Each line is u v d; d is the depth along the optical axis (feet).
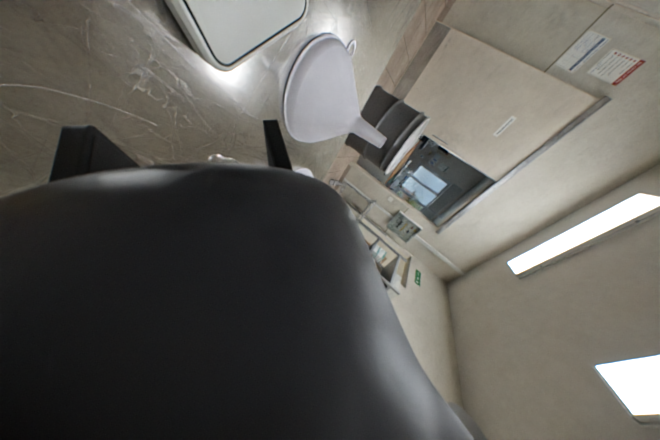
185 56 0.445
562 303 5.096
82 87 0.359
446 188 20.711
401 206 10.224
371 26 0.858
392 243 11.087
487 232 8.565
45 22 0.289
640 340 3.562
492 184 7.891
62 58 0.321
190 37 0.393
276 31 0.490
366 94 1.264
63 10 0.293
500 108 6.917
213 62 0.431
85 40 0.327
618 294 4.296
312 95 0.738
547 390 4.106
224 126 0.643
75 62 0.334
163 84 0.448
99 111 0.398
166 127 0.513
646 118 5.521
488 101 7.019
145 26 0.368
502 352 5.438
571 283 5.272
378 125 5.078
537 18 5.928
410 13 1.017
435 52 7.325
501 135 7.144
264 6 0.433
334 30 0.719
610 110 5.799
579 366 3.975
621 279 4.445
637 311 3.864
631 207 5.220
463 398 5.389
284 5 0.463
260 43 0.485
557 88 6.088
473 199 8.413
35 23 0.283
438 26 7.035
